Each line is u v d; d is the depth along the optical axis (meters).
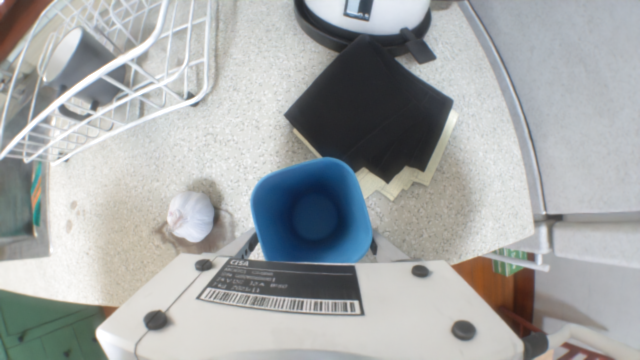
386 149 0.215
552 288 0.760
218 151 0.237
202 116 0.241
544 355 0.601
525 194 0.223
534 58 0.185
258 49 0.246
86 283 0.231
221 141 0.238
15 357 0.340
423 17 0.203
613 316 0.353
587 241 0.154
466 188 0.226
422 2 0.170
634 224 0.088
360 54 0.211
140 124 0.244
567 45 0.128
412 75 0.222
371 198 0.229
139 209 0.236
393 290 0.062
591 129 0.133
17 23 0.141
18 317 0.462
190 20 0.172
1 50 0.152
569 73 0.141
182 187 0.236
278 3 0.252
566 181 0.185
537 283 0.877
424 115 0.217
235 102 0.241
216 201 0.233
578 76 0.130
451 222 0.224
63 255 0.236
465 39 0.241
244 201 0.232
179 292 0.056
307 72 0.241
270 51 0.245
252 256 0.228
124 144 0.243
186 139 0.240
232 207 0.232
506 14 0.196
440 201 0.226
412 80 0.220
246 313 0.051
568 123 0.165
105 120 0.248
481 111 0.232
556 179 0.201
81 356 0.770
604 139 0.118
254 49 0.246
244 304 0.054
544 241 0.233
